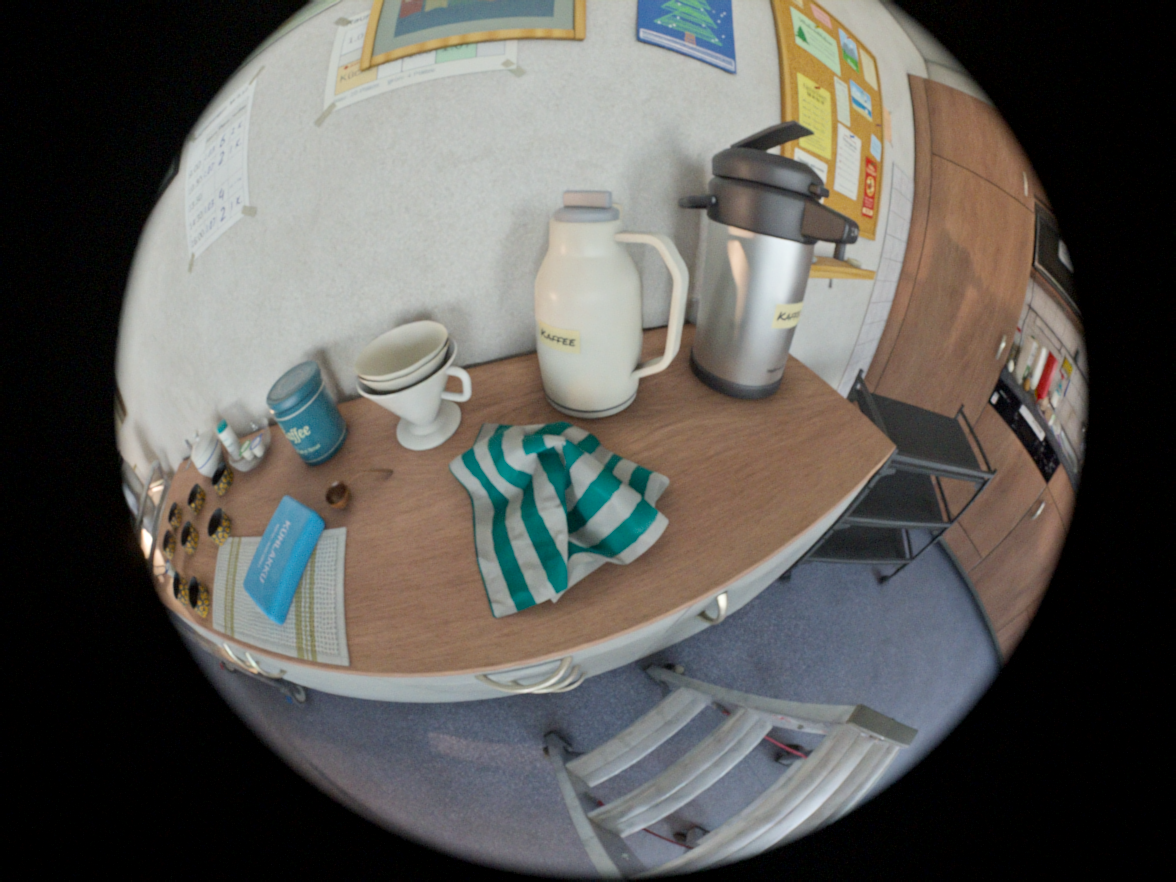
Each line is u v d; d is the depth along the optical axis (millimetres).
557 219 318
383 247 372
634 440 401
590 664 409
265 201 213
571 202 325
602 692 708
